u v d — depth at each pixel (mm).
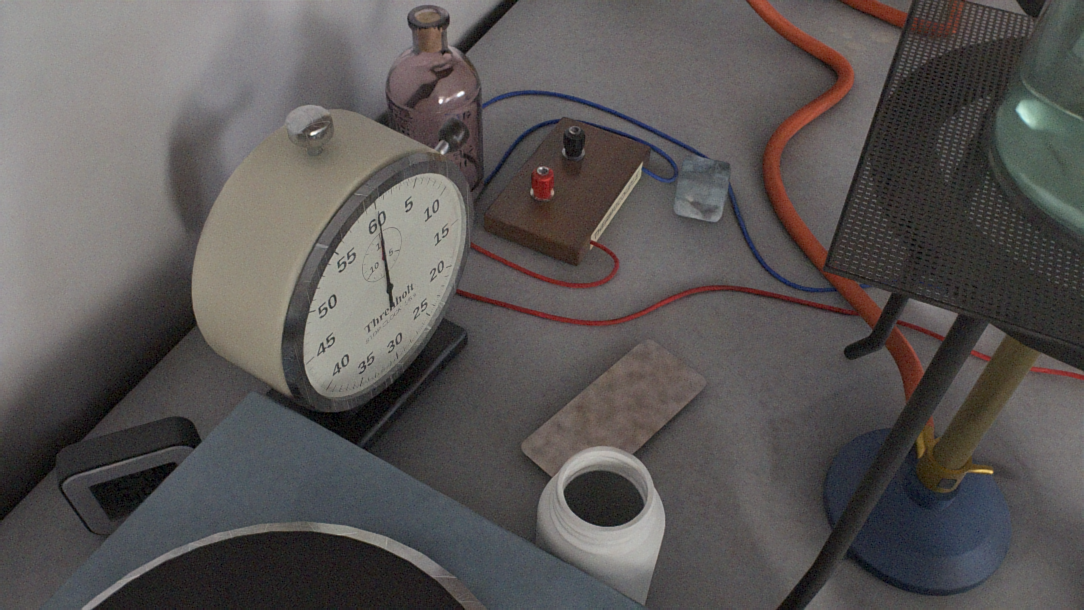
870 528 415
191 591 306
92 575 323
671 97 627
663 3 699
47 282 412
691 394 467
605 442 448
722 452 452
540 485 438
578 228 527
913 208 272
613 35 671
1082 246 261
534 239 526
